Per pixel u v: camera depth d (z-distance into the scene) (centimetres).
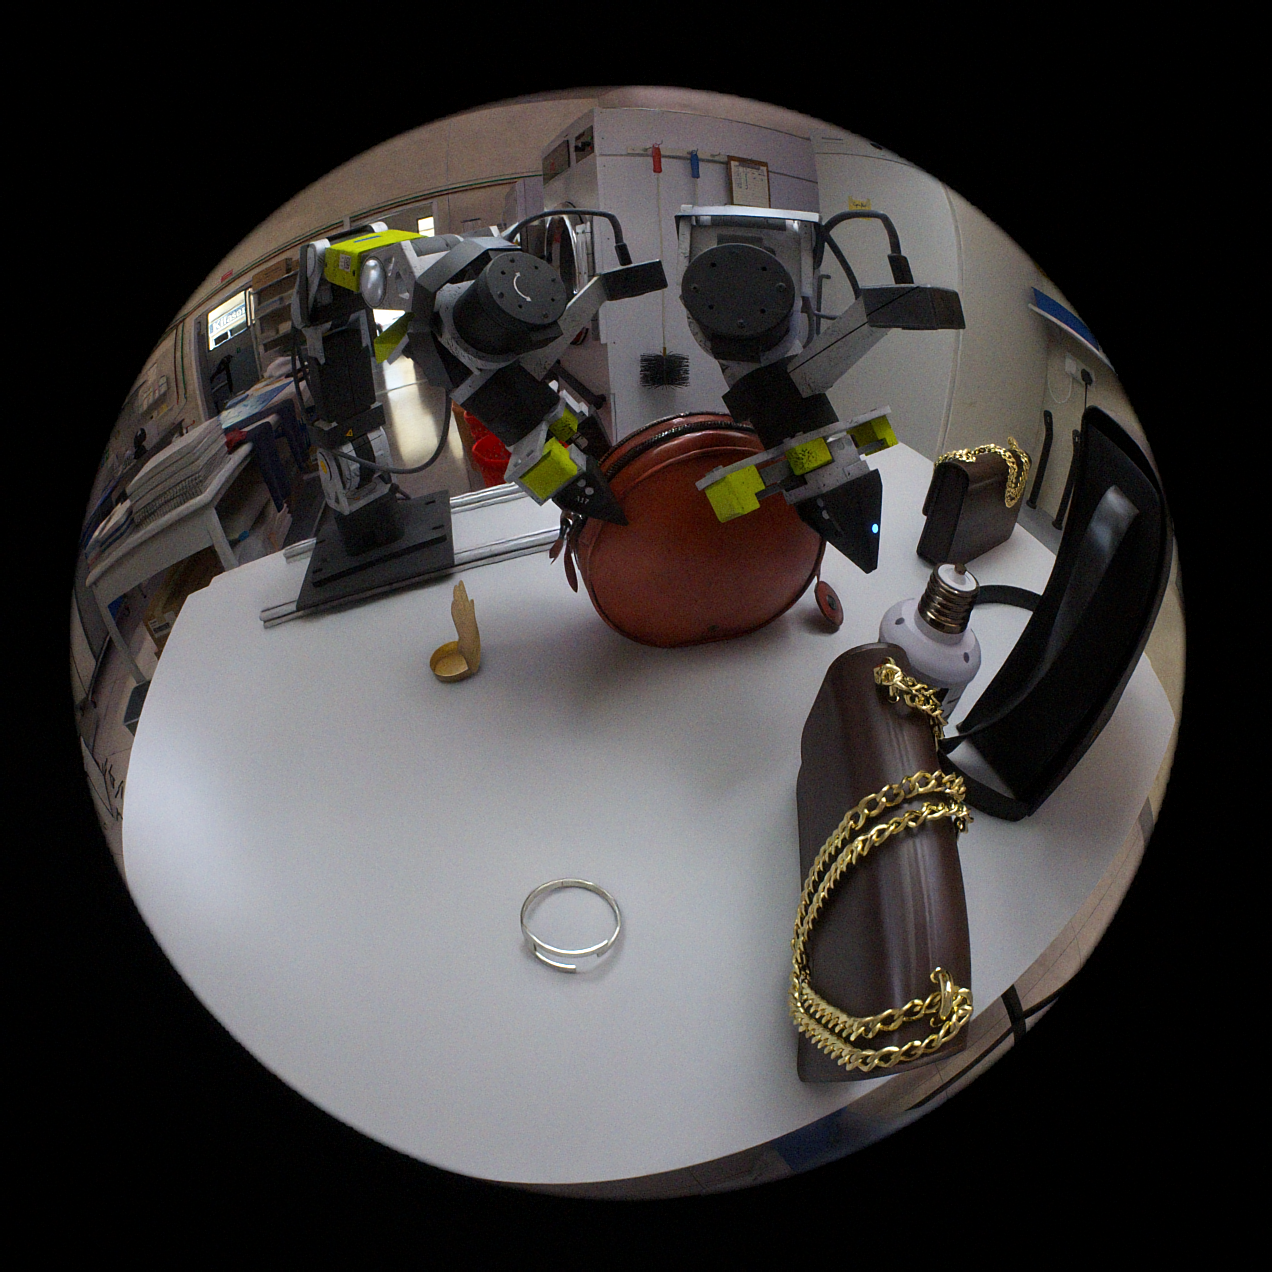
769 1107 19.7
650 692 44.7
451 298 25.7
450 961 28.0
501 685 45.9
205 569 146.7
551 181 158.4
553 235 174.8
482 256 23.2
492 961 28.2
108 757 130.8
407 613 54.2
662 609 43.6
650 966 27.9
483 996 26.3
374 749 40.9
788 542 41.4
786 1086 20.7
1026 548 60.8
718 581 42.4
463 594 43.9
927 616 27.4
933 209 70.5
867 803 20.6
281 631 53.3
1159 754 30.7
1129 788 29.9
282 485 154.7
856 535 29.7
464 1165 15.0
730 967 27.5
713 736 41.0
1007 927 25.4
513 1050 23.6
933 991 13.5
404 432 359.1
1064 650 23.0
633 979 27.3
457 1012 25.3
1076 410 102.6
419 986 26.4
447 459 304.0
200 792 36.2
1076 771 33.6
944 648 27.1
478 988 26.7
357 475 51.0
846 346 22.6
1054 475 125.3
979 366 101.3
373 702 44.8
